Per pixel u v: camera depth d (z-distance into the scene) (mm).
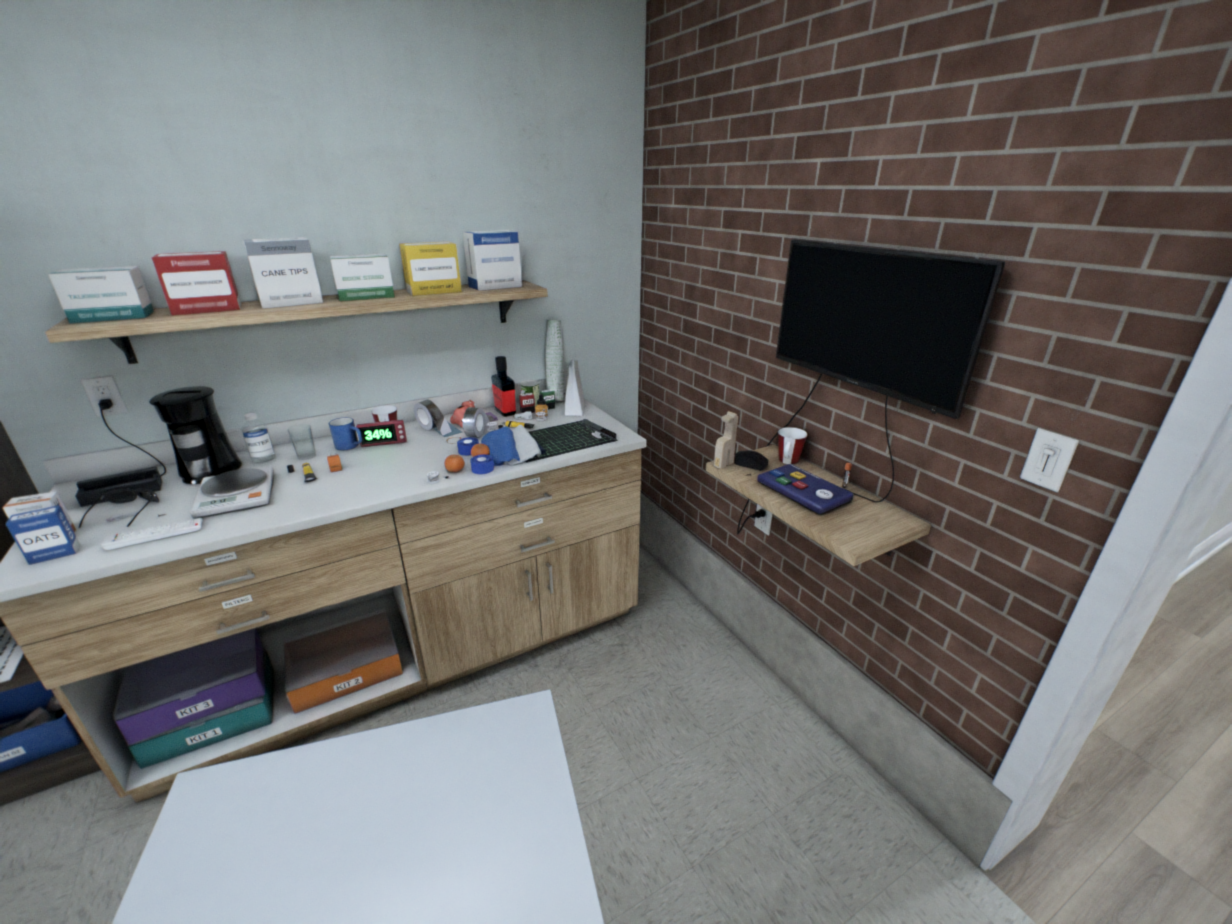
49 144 1479
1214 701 2112
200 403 1691
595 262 2363
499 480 1824
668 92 2064
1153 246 1009
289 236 1811
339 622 2317
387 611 2377
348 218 1871
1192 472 1019
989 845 1549
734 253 1947
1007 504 1330
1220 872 1586
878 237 1467
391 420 2050
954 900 1523
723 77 1815
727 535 2348
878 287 1449
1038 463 1246
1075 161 1080
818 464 1821
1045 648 1326
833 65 1472
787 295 1721
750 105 1743
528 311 2303
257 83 1631
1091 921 1480
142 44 1491
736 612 2370
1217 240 939
